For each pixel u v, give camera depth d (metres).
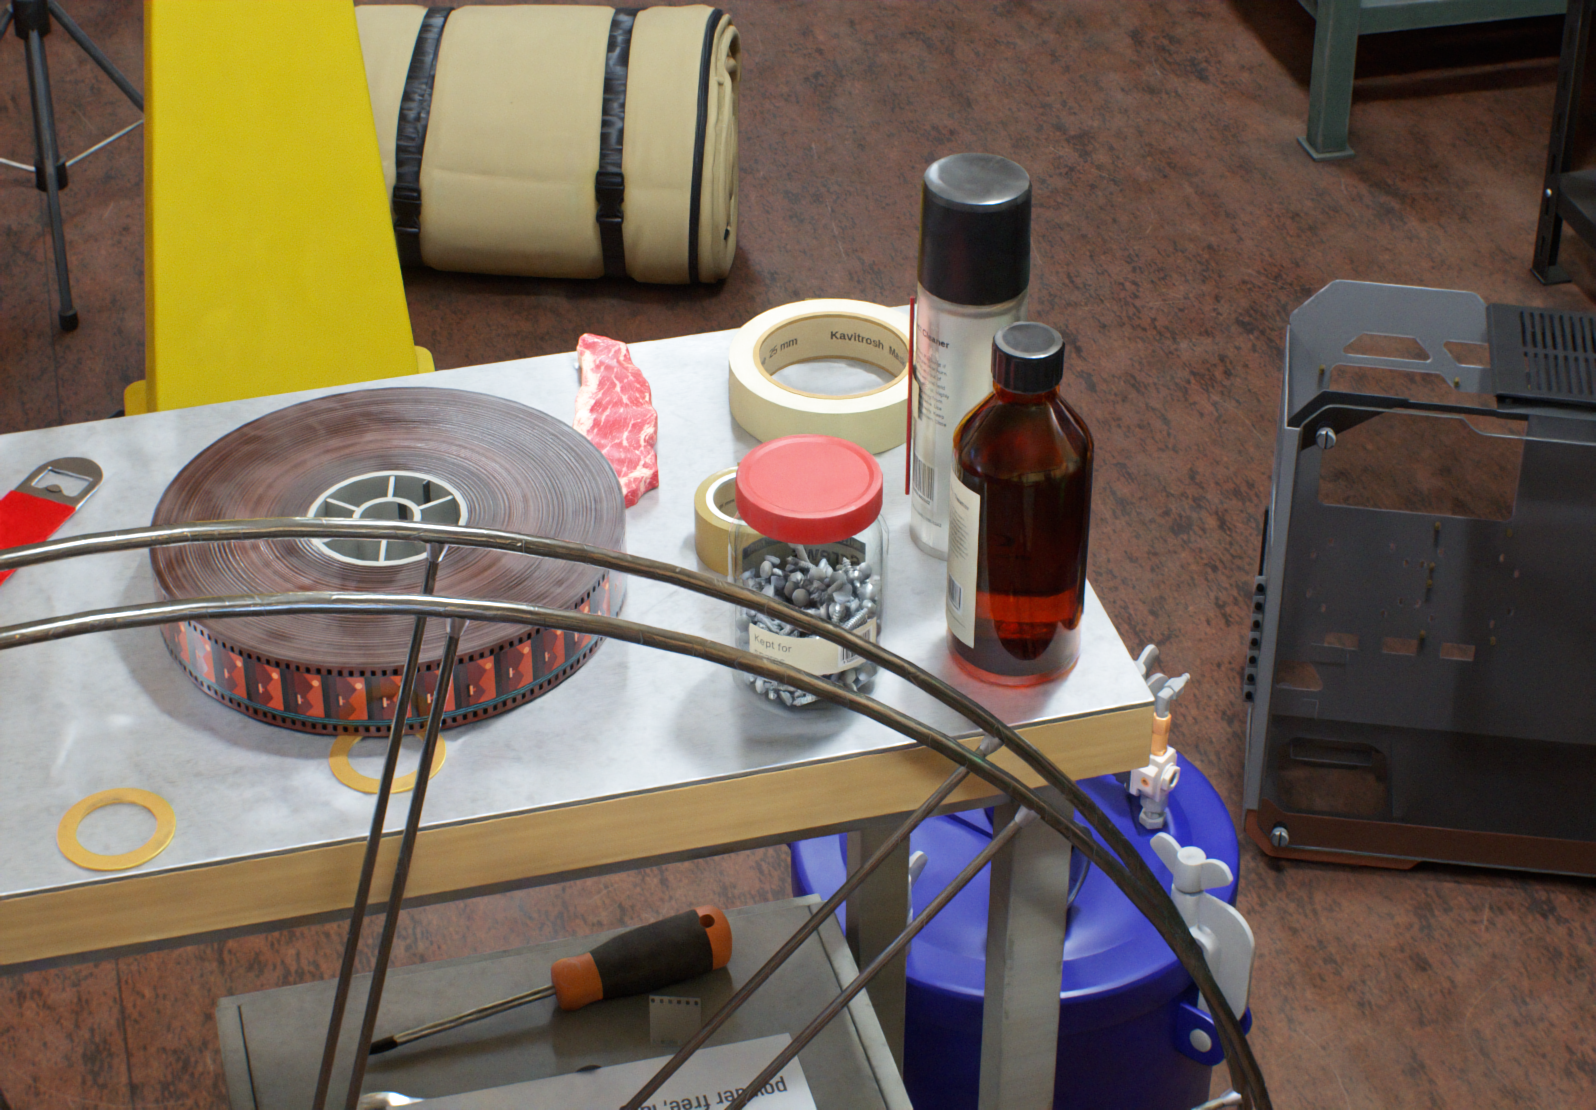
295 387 2.673
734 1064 1.524
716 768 1.274
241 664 1.285
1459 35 3.947
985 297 1.322
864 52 3.882
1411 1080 2.378
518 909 2.543
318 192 2.597
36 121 3.279
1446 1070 2.386
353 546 1.356
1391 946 2.507
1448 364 2.487
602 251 3.286
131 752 1.279
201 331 2.628
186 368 2.640
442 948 2.502
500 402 1.440
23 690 1.314
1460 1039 2.415
